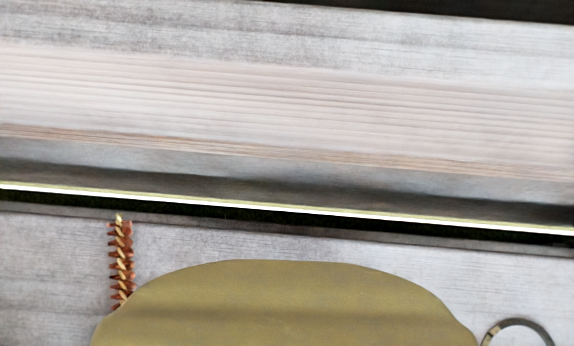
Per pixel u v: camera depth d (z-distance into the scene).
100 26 0.265
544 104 0.280
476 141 0.350
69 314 0.393
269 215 1.242
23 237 0.397
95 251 0.396
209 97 0.311
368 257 0.395
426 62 0.263
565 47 0.263
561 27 0.265
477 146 0.360
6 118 0.388
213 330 0.220
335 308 0.232
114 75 0.290
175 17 0.265
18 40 0.265
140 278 0.395
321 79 0.272
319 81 0.275
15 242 0.397
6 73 0.300
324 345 0.216
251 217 1.241
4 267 0.396
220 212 1.243
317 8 0.266
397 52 0.264
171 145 0.758
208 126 0.366
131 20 0.265
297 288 0.237
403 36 0.264
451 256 0.395
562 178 0.759
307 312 0.230
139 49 0.264
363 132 0.351
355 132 0.352
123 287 0.385
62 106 0.350
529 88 0.264
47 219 0.399
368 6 0.414
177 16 0.265
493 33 0.264
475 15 0.414
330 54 0.264
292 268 0.246
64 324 0.392
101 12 0.266
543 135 0.328
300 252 0.396
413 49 0.264
